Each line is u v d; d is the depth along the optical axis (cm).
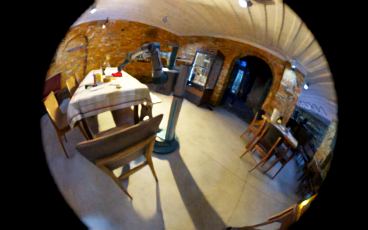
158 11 128.1
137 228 28.6
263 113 174.8
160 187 77.5
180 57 360.1
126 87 83.1
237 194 83.4
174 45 71.4
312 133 188.7
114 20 100.9
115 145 26.8
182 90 89.4
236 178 106.5
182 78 82.9
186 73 80.5
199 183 93.2
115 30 134.9
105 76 87.6
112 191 50.3
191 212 60.1
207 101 314.8
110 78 83.4
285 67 130.7
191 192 81.2
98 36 101.0
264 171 116.9
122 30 155.2
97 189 40.8
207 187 90.0
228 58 246.1
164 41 302.1
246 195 81.1
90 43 93.4
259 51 174.6
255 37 142.5
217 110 313.2
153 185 76.9
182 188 83.3
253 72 498.3
